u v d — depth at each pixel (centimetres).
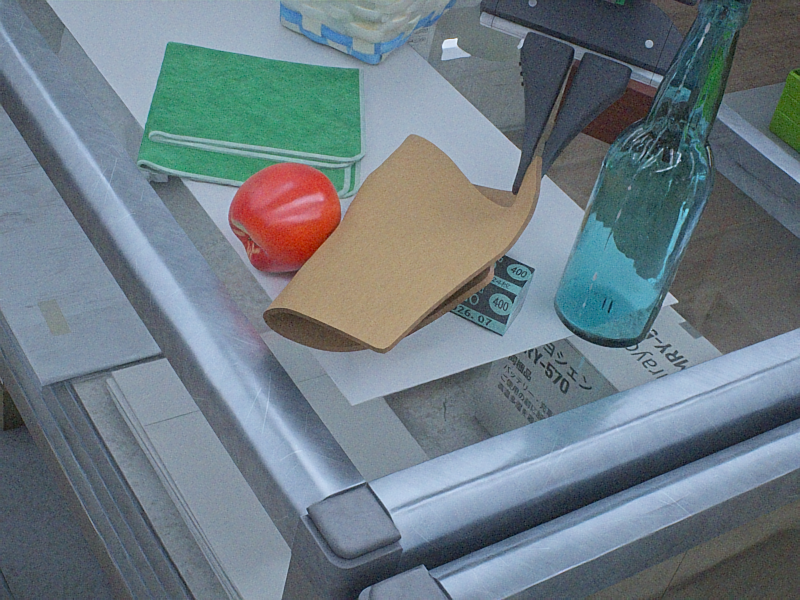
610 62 86.6
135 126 139.0
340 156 94.7
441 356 81.3
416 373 79.6
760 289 254.1
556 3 87.6
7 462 173.5
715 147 113.3
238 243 85.9
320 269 76.6
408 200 83.7
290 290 76.0
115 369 119.1
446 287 74.1
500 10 87.9
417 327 78.1
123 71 99.2
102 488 108.8
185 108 95.5
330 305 73.7
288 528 72.1
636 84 102.6
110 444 112.1
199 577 103.3
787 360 87.9
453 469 73.9
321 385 118.2
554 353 111.3
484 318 83.7
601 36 86.9
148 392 113.1
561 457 76.8
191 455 108.6
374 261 76.3
